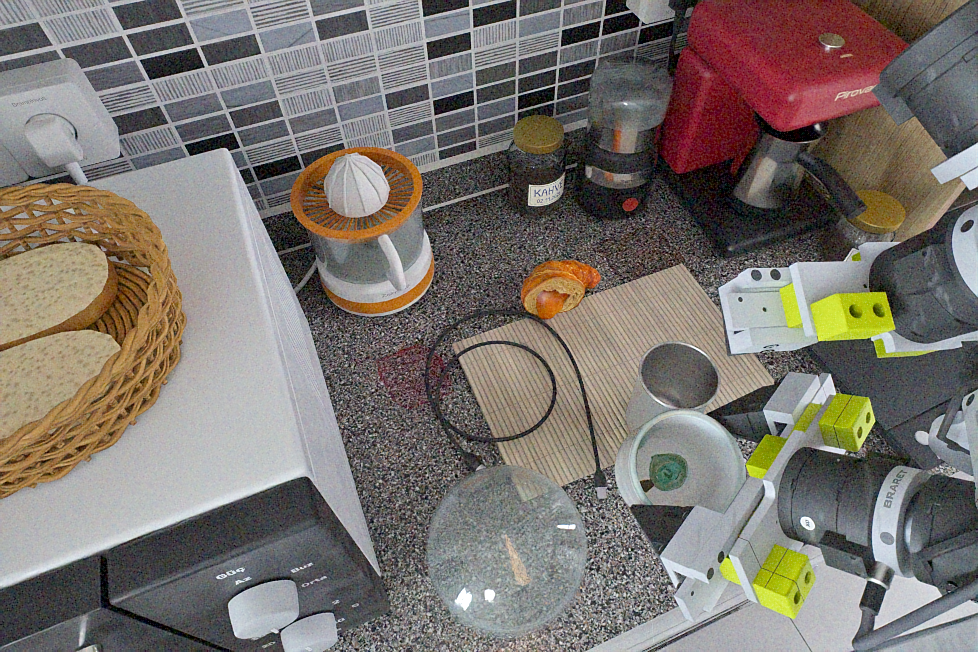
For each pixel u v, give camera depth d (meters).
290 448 0.355
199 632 0.390
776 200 0.759
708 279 0.767
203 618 0.374
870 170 0.804
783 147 0.700
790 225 0.778
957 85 0.248
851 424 0.372
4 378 0.359
